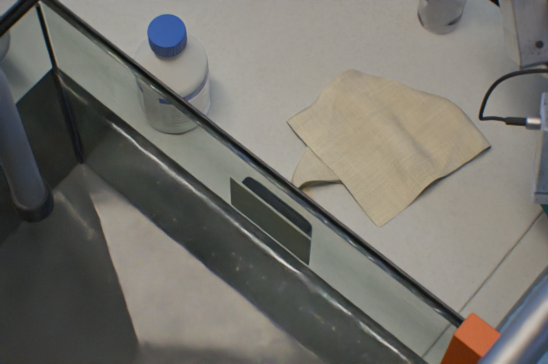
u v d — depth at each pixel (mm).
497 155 1197
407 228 1170
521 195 1182
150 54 1120
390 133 1187
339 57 1233
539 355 589
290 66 1229
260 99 1216
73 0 1254
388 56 1234
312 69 1228
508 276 1153
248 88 1220
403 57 1233
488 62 1232
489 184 1186
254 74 1226
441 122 1194
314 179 1164
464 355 801
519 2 1041
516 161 1195
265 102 1215
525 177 1189
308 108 1199
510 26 1059
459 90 1221
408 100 1203
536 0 1042
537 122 1034
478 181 1187
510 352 524
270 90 1220
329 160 1185
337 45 1238
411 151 1179
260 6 1253
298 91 1219
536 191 1070
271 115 1210
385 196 1179
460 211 1176
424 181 1169
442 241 1165
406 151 1179
